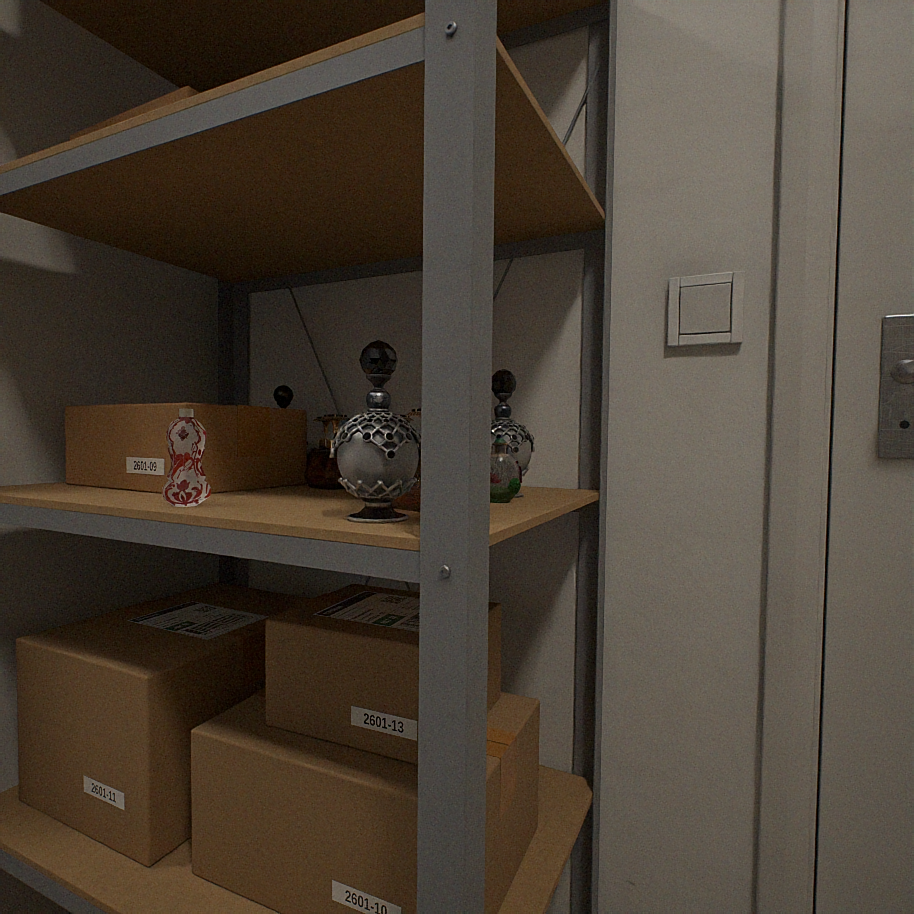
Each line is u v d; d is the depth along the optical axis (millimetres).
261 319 999
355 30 775
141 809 593
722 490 684
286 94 422
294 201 652
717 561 688
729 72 668
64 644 670
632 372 726
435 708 377
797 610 641
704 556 695
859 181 618
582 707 759
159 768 599
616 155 727
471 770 377
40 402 786
